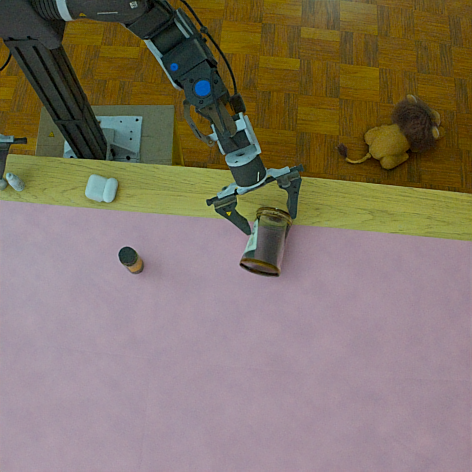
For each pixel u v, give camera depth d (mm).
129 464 939
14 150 1918
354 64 2012
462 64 2019
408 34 2052
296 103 1966
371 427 956
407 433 953
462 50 2037
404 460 940
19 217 1059
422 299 1018
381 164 1876
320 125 1943
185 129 1937
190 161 1905
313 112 1957
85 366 985
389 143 1830
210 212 1064
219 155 1911
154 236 1049
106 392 973
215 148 1918
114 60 2014
